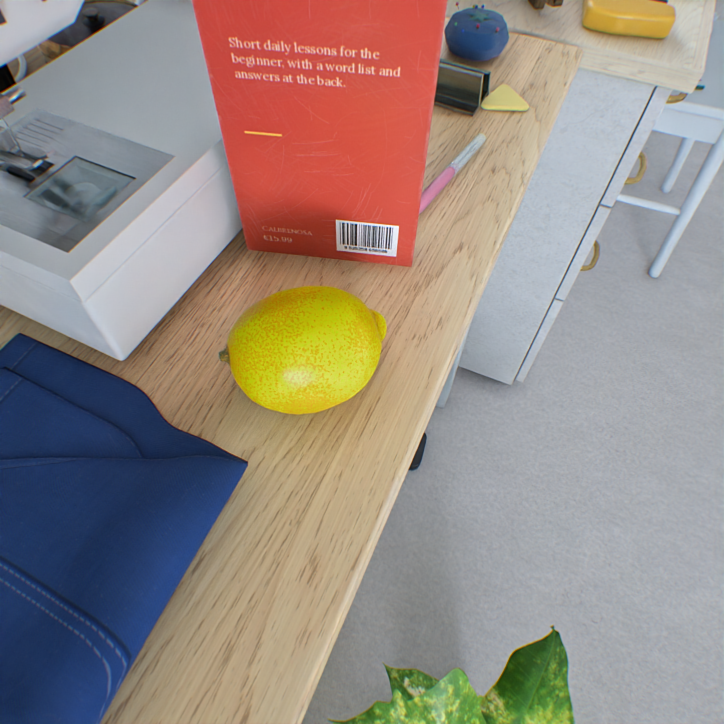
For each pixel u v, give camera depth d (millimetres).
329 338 288
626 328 1327
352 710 880
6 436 316
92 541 271
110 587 253
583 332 1318
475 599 977
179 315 380
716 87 1102
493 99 529
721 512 1074
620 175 736
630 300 1378
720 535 1049
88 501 287
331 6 265
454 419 1179
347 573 286
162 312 363
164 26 430
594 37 631
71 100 371
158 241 332
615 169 746
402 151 327
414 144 322
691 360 1277
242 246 418
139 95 376
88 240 297
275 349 284
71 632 242
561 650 626
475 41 549
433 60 280
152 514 275
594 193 769
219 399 343
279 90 305
